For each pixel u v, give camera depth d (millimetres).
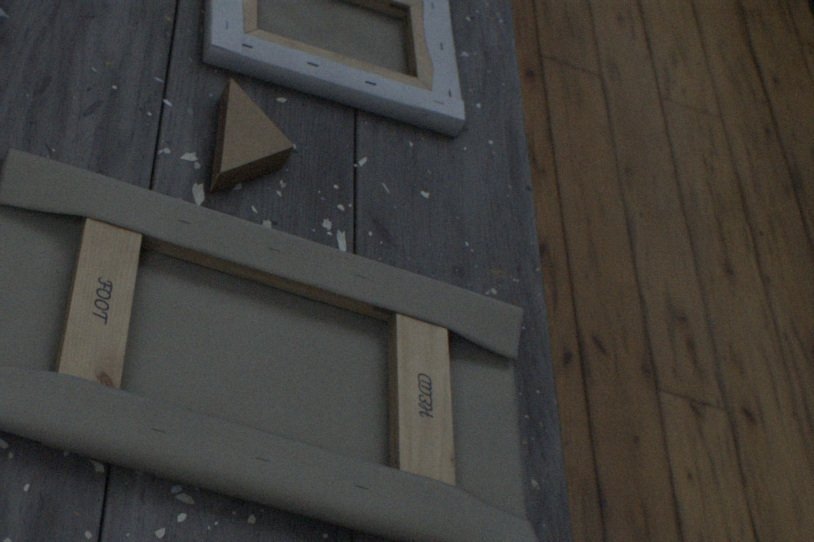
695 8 3219
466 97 1272
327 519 910
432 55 1259
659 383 2375
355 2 1299
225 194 1087
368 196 1142
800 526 2271
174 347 972
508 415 1038
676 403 2357
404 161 1185
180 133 1114
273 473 903
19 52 1111
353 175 1153
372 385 1012
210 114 1140
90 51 1140
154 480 898
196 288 1014
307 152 1151
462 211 1169
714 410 2378
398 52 1278
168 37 1185
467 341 1072
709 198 2764
